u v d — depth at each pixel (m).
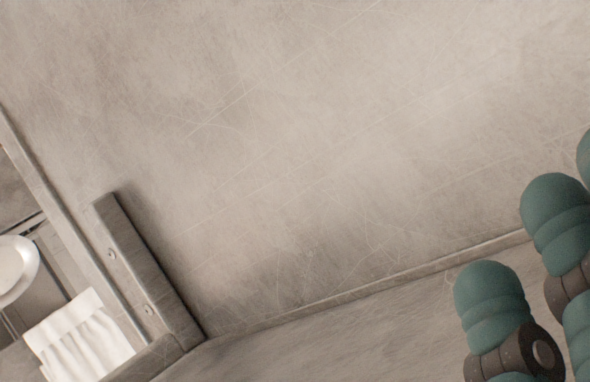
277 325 0.564
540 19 0.316
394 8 0.365
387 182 0.423
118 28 0.534
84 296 3.120
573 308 0.120
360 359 0.355
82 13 0.557
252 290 0.571
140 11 0.506
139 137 0.582
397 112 0.395
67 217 0.738
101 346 3.119
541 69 0.326
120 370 0.614
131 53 0.537
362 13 0.380
